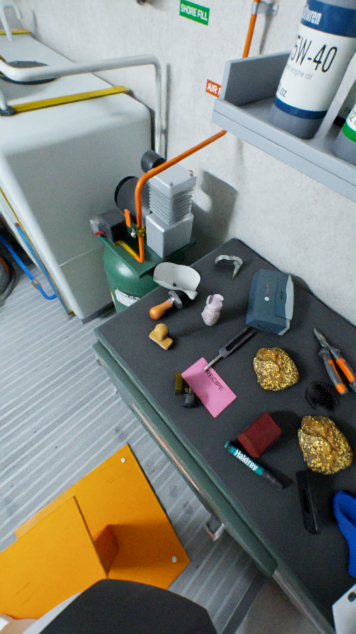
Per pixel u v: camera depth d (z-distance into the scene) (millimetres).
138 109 826
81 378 1330
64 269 1039
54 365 1354
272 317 657
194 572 975
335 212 620
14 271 1628
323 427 530
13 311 1502
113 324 652
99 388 1312
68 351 1403
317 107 350
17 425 1182
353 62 457
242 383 602
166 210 717
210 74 662
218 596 947
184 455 545
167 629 59
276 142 369
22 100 762
